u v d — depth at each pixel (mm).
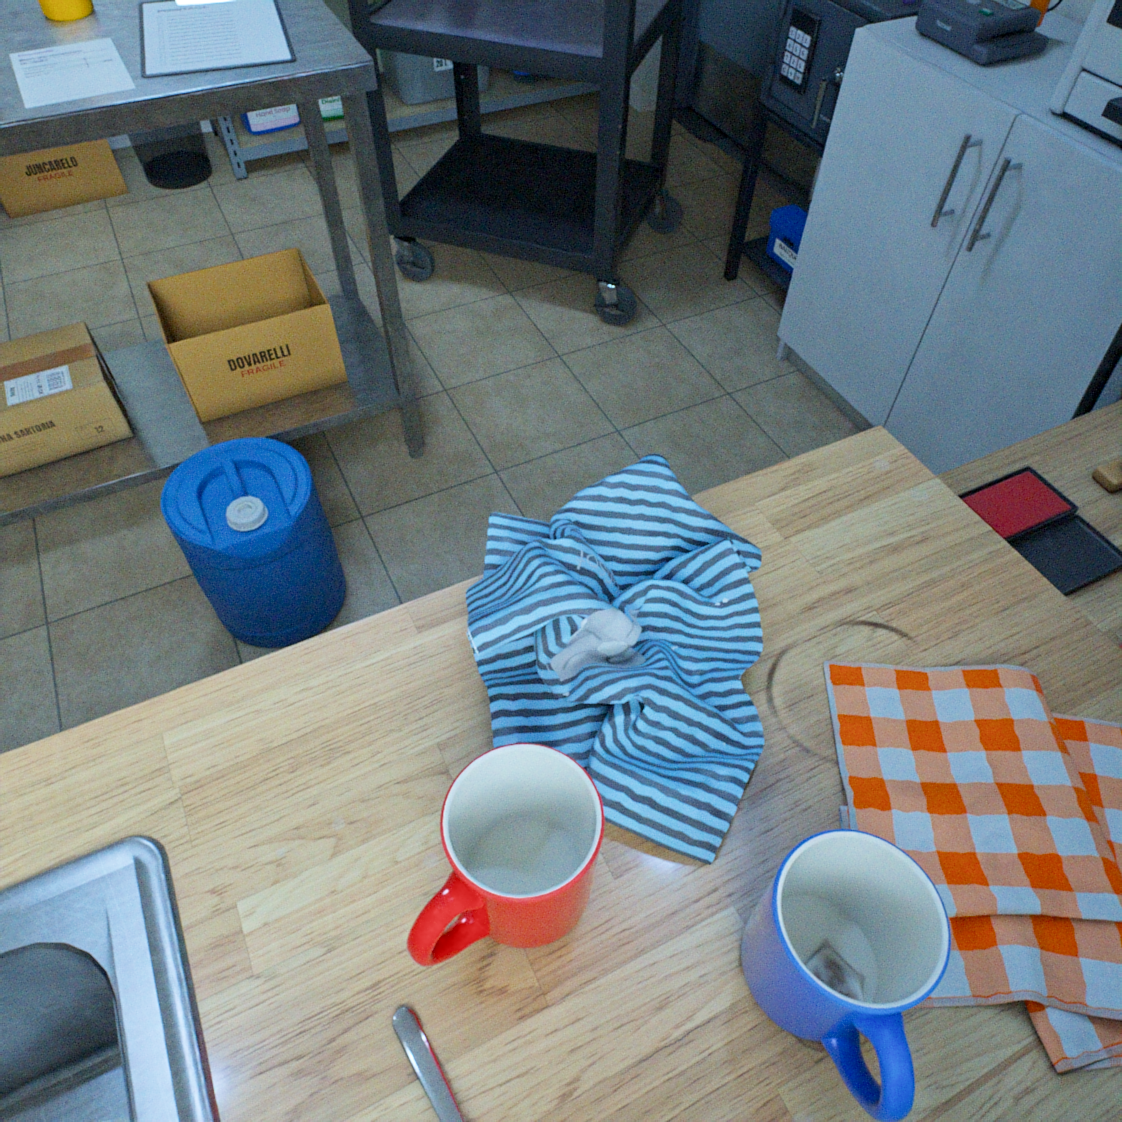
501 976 442
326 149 1756
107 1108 543
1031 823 484
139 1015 425
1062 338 1437
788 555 627
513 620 486
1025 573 620
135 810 495
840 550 631
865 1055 421
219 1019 427
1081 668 568
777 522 648
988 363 1594
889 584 611
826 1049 407
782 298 2410
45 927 451
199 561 1420
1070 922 451
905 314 1741
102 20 1355
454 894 385
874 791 504
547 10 1991
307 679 553
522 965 445
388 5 1998
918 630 586
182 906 461
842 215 1806
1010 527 857
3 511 1582
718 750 513
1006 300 1511
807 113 1948
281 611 1532
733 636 553
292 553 1458
